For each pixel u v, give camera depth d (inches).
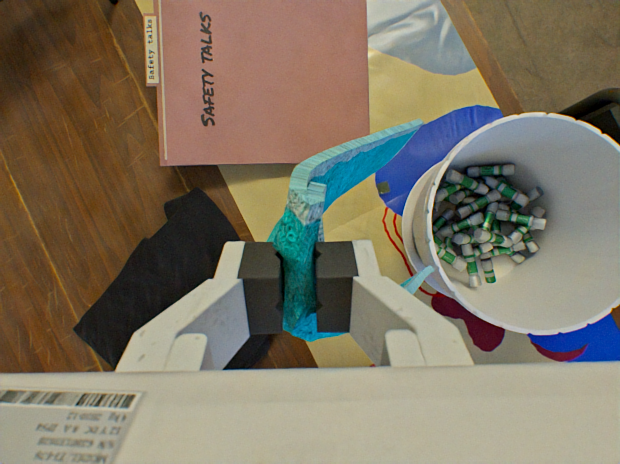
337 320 3.62
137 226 20.90
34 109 21.39
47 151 21.27
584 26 50.56
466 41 20.46
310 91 19.70
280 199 20.56
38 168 21.26
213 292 3.14
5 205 21.27
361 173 7.44
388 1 20.67
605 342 19.59
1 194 21.30
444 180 19.84
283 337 20.36
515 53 50.84
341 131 19.93
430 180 14.51
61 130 21.27
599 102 19.55
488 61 20.37
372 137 6.22
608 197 14.94
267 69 19.45
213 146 19.34
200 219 19.94
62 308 20.93
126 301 20.15
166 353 2.56
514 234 18.18
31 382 2.05
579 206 16.53
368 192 20.37
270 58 19.44
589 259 15.74
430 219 13.59
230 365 19.70
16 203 21.25
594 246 15.71
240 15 19.22
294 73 19.59
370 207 20.34
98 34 21.37
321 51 19.68
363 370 2.13
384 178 20.36
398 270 20.17
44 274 21.04
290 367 20.29
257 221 20.58
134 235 20.89
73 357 20.81
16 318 21.03
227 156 19.43
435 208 18.65
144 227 20.88
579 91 50.31
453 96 20.35
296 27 19.51
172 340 2.66
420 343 2.63
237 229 20.66
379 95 20.52
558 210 17.73
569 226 17.20
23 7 21.62
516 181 19.11
